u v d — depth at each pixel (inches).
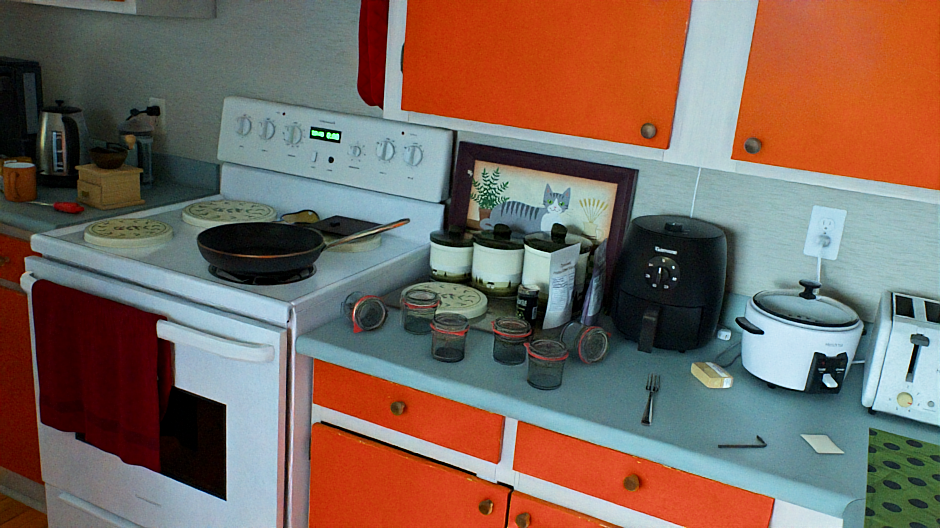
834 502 49.52
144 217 86.09
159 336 67.29
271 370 65.26
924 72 50.97
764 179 72.49
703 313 67.64
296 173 90.95
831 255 71.26
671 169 75.91
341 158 88.33
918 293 69.11
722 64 56.82
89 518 80.91
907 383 58.76
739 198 73.81
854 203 69.71
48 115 94.03
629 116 59.75
